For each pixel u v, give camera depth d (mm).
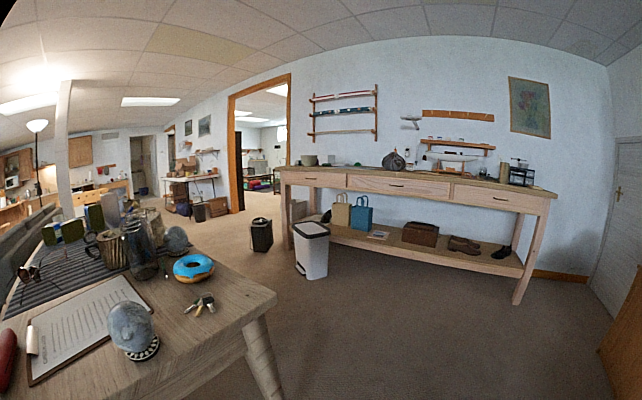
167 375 179
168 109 3563
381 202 2226
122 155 4060
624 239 620
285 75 2438
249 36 1591
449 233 1922
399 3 1096
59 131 928
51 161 2023
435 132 1778
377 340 1089
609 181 847
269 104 4633
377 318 1277
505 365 728
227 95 3136
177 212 3573
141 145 6619
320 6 1214
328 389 780
